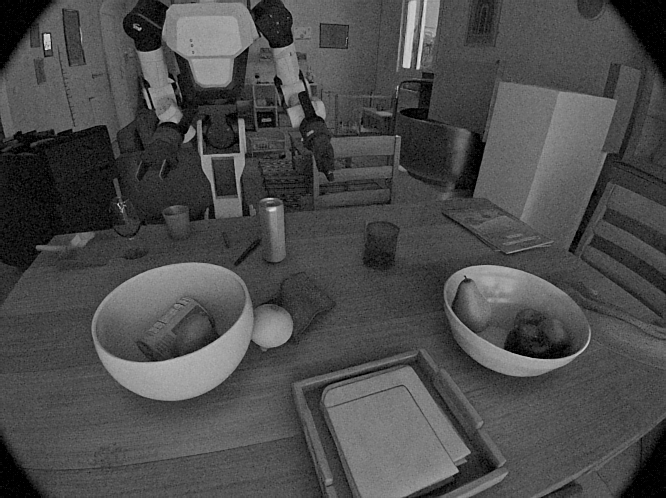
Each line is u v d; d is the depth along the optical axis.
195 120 3.662
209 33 0.946
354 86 5.942
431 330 0.639
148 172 2.236
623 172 1.731
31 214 1.548
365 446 0.413
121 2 5.367
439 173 1.938
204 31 0.939
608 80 1.438
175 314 0.508
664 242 1.538
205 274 0.570
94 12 4.168
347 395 0.480
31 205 1.513
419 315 0.675
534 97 1.283
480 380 0.539
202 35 0.944
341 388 0.490
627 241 1.019
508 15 2.794
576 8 2.109
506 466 0.414
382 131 4.559
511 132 1.428
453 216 1.069
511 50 2.858
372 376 0.510
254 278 0.766
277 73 1.191
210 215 1.259
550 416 0.477
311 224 1.014
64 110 3.451
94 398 0.478
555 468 0.405
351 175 1.477
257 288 0.735
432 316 0.674
